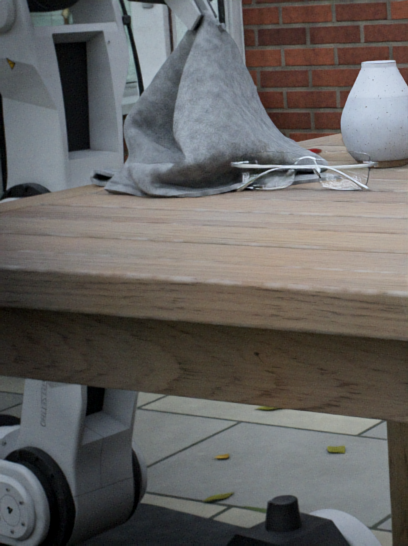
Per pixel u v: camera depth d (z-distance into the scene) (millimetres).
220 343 985
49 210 1261
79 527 1865
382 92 1433
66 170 1777
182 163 1294
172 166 1298
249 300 894
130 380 1029
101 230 1128
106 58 1834
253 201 1251
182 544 2012
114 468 1898
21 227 1165
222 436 3083
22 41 1745
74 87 1845
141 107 1448
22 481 1846
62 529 1848
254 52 5222
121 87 1845
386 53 4955
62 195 1356
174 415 3258
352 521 2003
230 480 2795
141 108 1449
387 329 847
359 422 3136
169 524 2093
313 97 5125
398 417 923
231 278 905
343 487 2724
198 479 2811
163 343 1009
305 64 5122
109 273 948
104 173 1407
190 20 1399
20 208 1286
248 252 999
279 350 961
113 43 1841
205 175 1319
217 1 5180
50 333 1061
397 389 920
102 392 1923
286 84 5174
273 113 5219
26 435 1890
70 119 1846
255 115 1408
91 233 1116
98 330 1037
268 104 5224
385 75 1440
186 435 3102
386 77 1440
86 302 960
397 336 845
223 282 902
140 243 1060
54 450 1859
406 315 840
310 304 872
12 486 1845
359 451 2936
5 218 1221
